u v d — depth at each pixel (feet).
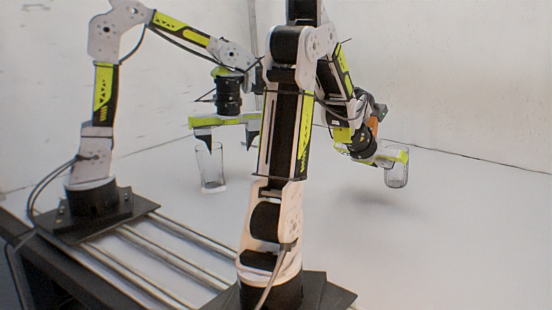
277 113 2.044
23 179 3.516
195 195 3.375
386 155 2.974
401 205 3.207
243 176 3.724
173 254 2.505
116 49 2.693
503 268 2.471
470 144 4.121
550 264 2.507
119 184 3.577
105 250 2.541
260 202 1.972
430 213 3.089
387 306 2.172
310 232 2.846
